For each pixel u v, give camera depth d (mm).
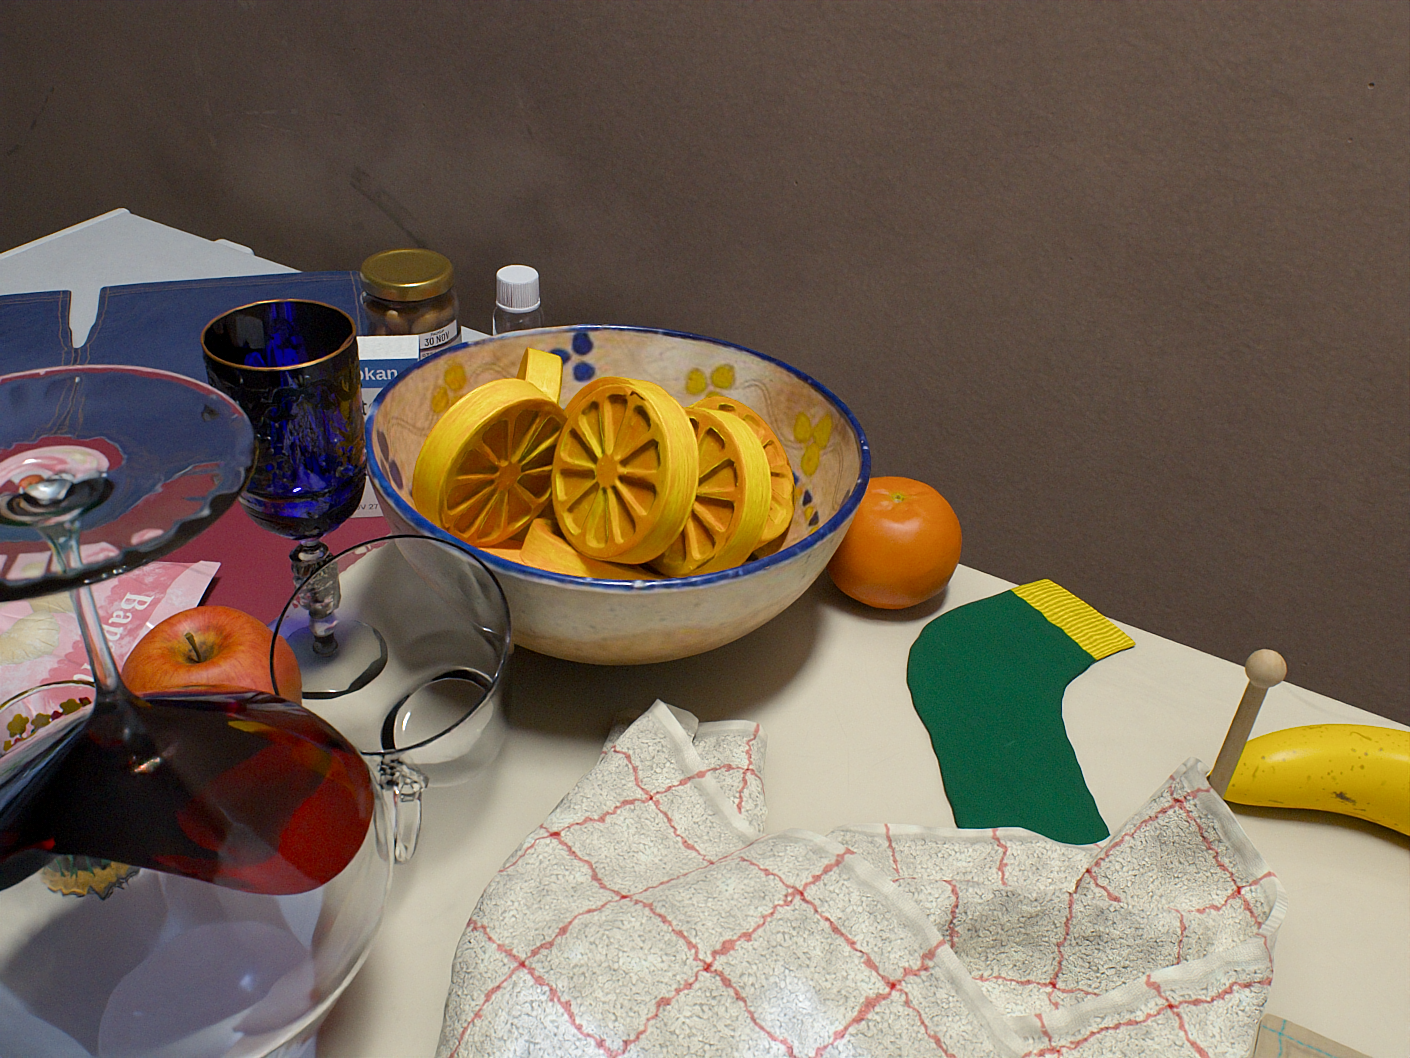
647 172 892
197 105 1080
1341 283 704
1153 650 579
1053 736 526
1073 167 745
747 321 913
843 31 773
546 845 431
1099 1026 402
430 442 479
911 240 819
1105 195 744
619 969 378
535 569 445
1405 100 646
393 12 931
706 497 502
